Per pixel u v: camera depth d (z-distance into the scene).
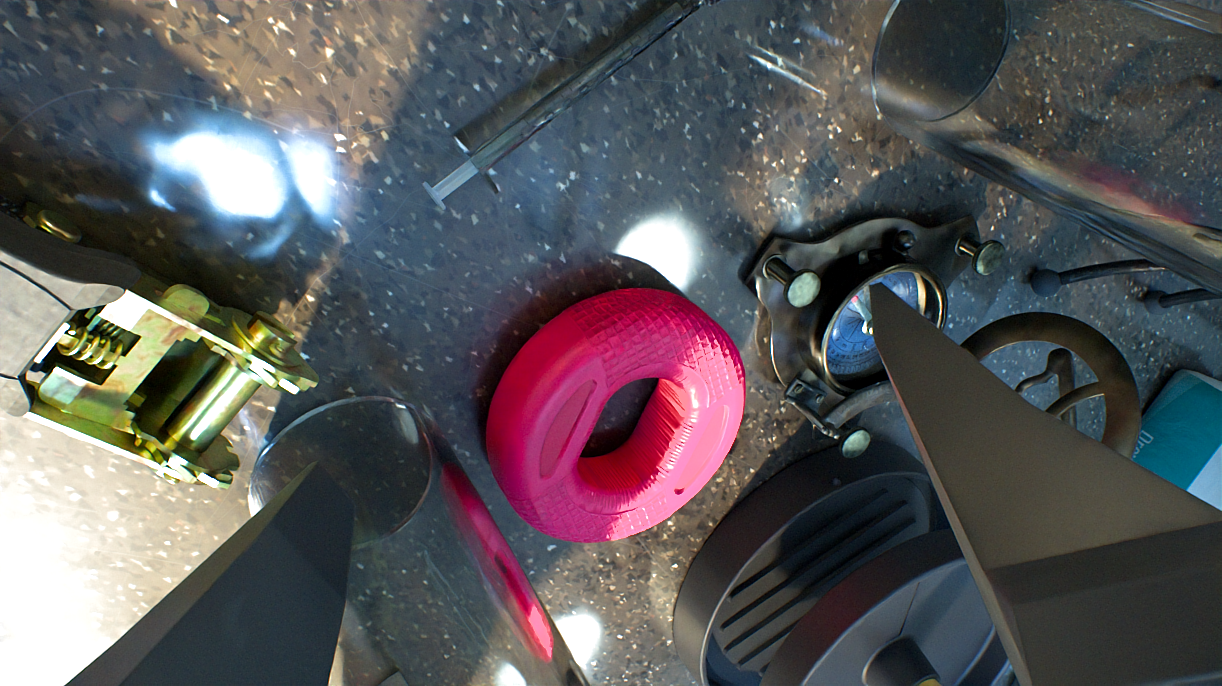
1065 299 0.417
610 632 0.390
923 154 0.337
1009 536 0.074
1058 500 0.075
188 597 0.129
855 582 0.349
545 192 0.278
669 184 0.296
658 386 0.329
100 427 0.228
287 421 0.278
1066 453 0.080
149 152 0.226
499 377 0.303
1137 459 0.486
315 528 0.148
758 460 0.379
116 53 0.214
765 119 0.300
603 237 0.295
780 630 0.426
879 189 0.336
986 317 0.398
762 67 0.290
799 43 0.292
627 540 0.368
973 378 0.095
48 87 0.211
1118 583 0.050
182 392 0.258
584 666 0.394
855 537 0.413
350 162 0.249
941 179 0.347
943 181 0.348
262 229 0.247
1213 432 0.460
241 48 0.224
